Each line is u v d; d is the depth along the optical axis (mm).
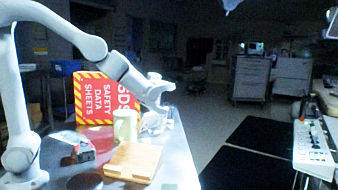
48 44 3980
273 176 2155
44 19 518
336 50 6027
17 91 533
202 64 8118
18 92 536
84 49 550
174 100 5149
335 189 1317
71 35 545
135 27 10421
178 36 8418
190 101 5109
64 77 2896
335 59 6072
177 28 8272
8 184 561
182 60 7906
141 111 1305
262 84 4617
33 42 3750
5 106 530
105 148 822
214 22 7608
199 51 7565
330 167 896
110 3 5070
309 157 980
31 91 3839
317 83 2801
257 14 6866
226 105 4865
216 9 7492
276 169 2285
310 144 1114
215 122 3717
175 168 704
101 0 4831
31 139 574
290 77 5265
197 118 3895
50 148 806
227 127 3499
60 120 3537
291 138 3116
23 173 566
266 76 4593
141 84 654
